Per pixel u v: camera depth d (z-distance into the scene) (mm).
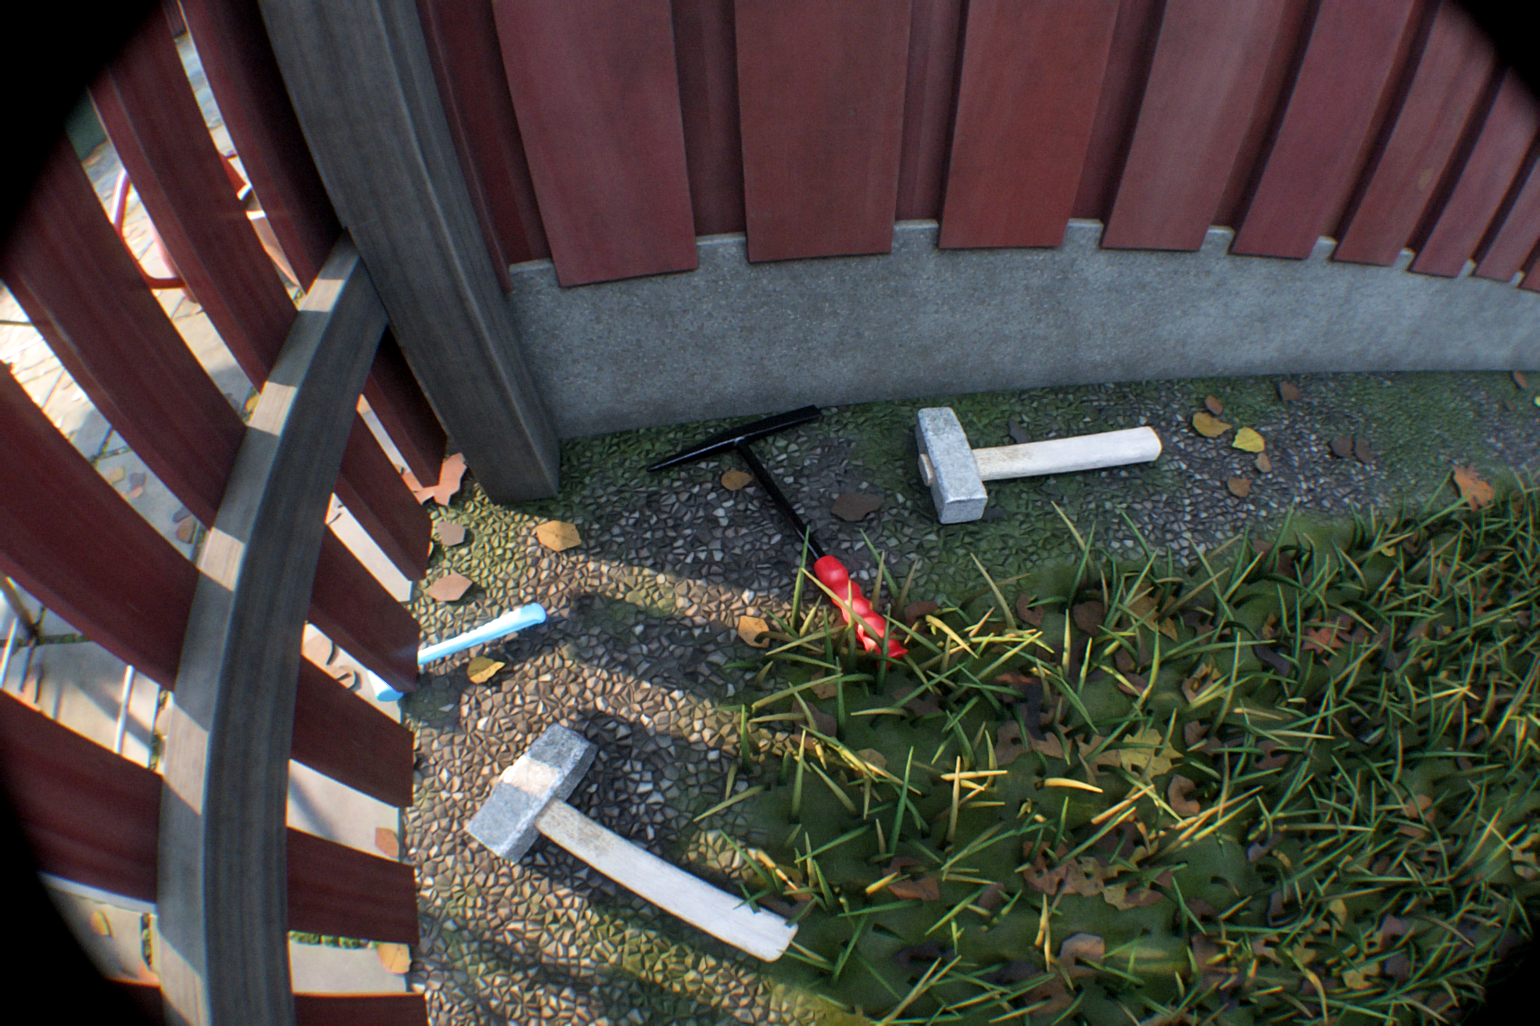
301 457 381
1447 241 676
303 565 371
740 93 499
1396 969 436
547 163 522
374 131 381
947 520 733
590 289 651
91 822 181
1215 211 665
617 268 630
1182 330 807
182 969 186
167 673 264
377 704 620
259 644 312
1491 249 686
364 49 328
